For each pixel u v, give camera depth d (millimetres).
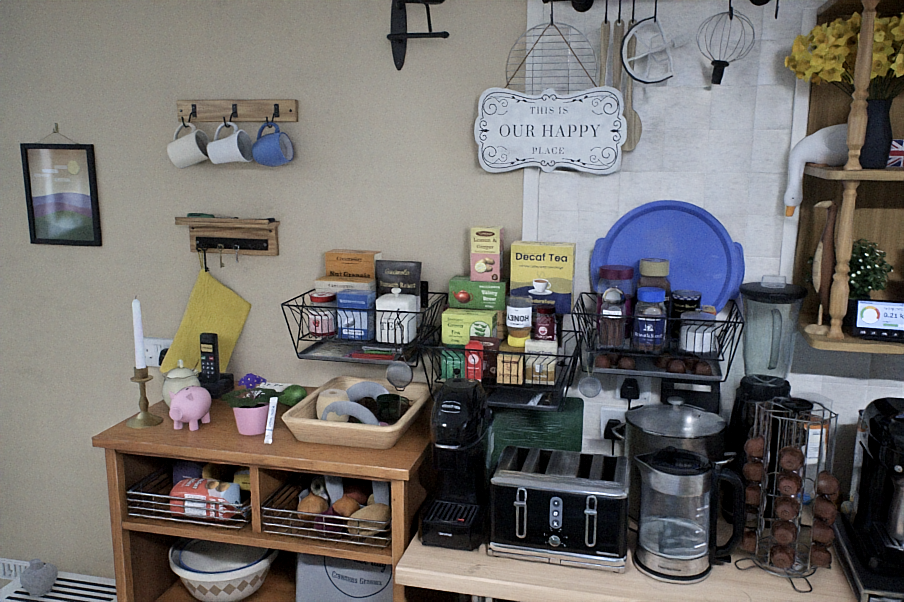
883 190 1870
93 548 2660
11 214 2485
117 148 2353
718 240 1979
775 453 1820
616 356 1934
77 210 2418
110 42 2292
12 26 2358
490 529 1716
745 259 1982
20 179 2453
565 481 1667
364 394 2081
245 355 2383
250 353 2378
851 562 1611
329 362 2321
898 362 1943
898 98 1827
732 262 1962
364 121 2157
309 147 2209
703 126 1946
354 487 2047
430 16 2061
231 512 1921
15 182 2459
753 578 1653
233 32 2198
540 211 2081
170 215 2353
